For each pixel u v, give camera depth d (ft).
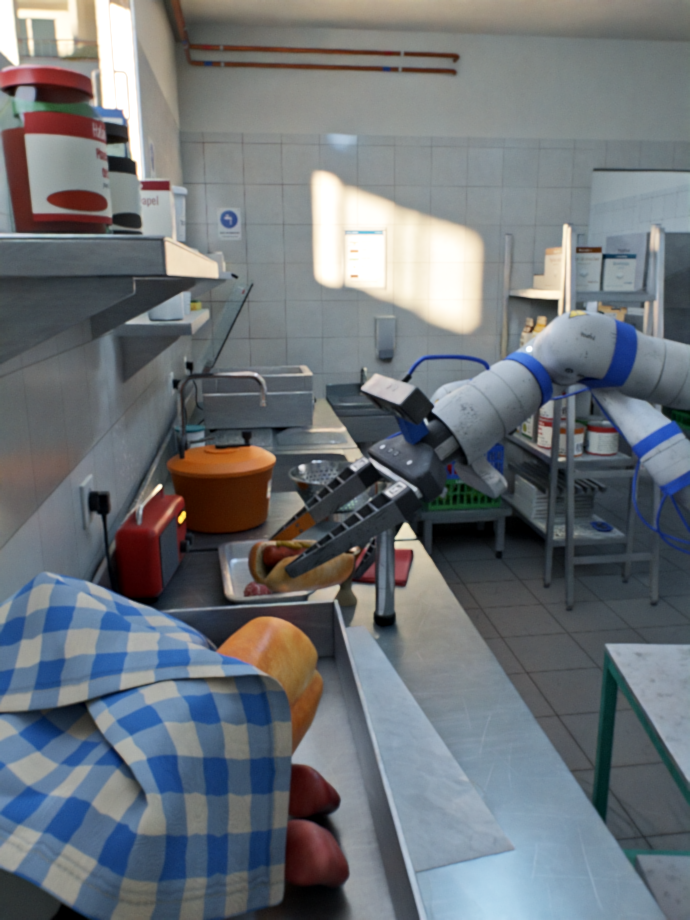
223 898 0.898
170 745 0.898
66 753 0.983
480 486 2.652
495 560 13.497
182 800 0.868
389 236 13.318
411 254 13.443
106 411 5.243
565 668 9.756
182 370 11.260
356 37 12.488
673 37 12.973
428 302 13.688
